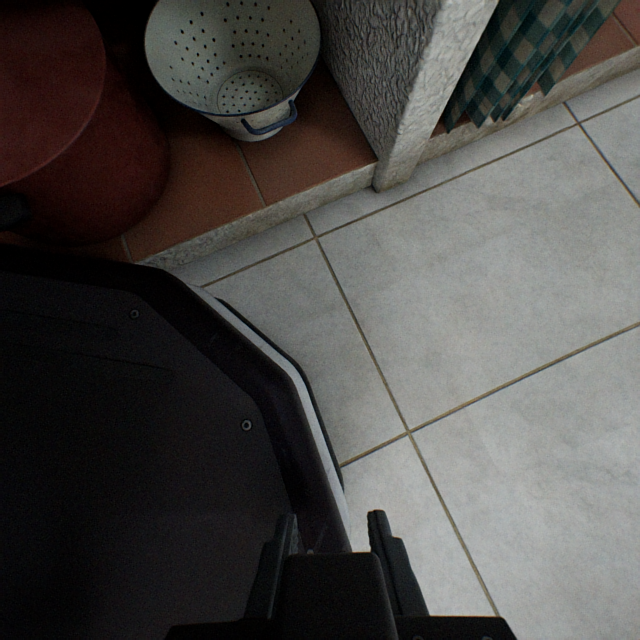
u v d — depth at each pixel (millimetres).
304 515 202
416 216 519
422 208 522
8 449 213
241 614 192
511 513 430
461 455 445
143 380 220
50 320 228
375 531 165
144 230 444
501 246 506
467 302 489
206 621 192
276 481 206
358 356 475
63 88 304
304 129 473
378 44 344
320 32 376
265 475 207
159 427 214
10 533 203
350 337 480
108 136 335
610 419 452
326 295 494
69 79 306
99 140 328
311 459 216
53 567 199
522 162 536
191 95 425
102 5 522
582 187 524
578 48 386
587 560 420
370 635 77
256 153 466
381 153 445
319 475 216
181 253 467
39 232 382
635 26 497
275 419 214
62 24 318
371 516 178
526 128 548
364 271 501
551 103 538
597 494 434
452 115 417
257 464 208
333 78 492
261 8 424
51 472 209
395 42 315
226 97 465
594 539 424
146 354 224
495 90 387
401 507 433
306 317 488
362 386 466
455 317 484
